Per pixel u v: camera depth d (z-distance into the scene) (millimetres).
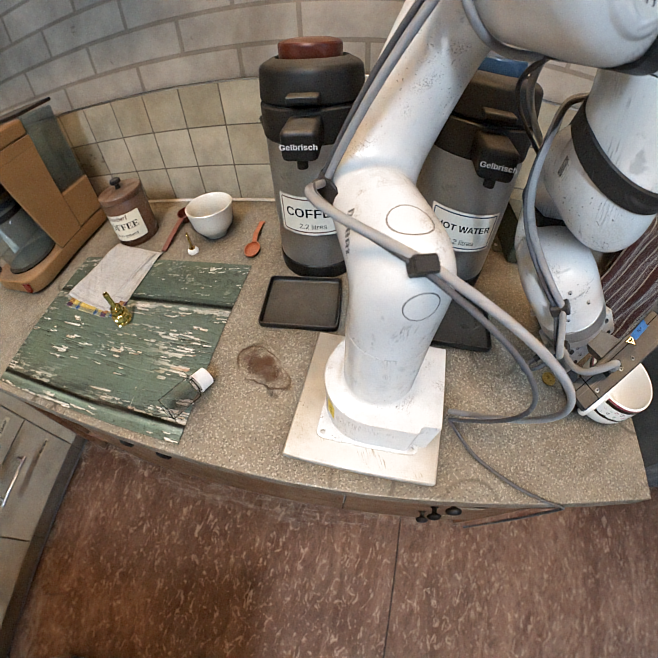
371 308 212
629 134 129
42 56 477
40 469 931
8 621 679
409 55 185
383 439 348
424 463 361
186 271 606
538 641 718
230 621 843
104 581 890
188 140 648
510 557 930
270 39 466
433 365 362
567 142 193
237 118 596
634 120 123
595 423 380
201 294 564
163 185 758
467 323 502
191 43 477
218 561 979
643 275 599
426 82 198
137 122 615
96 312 546
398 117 221
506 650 720
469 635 776
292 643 800
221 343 499
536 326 497
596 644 659
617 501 308
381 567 961
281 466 379
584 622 722
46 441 972
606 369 219
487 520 1031
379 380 285
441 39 169
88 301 560
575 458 353
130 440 401
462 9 136
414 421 321
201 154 676
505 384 434
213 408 430
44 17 406
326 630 828
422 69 191
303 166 354
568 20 81
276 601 894
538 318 291
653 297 638
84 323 533
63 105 583
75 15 413
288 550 1011
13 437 824
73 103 580
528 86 198
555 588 827
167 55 497
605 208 166
